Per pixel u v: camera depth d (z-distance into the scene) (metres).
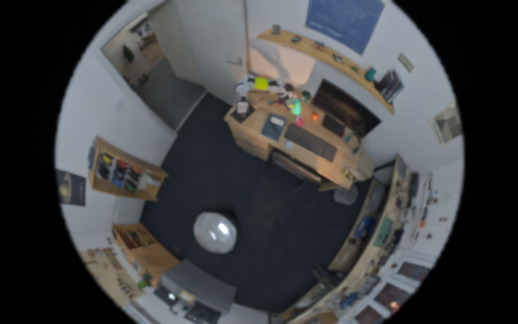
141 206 1.601
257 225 1.731
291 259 1.605
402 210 0.822
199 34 0.922
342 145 1.185
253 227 1.725
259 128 1.221
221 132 2.013
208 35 0.905
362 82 0.629
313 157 1.162
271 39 0.702
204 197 1.811
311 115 1.217
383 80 0.549
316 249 1.628
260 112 1.256
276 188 1.837
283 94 0.967
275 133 1.195
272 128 1.205
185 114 2.098
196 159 1.928
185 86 2.246
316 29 0.607
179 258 1.573
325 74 0.975
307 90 1.277
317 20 0.518
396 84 0.420
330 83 0.846
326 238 1.661
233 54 1.049
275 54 1.052
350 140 1.197
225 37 0.869
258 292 1.453
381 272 0.629
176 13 0.593
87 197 0.425
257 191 1.830
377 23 0.197
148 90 2.309
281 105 1.273
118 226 0.993
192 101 2.154
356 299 0.520
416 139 0.649
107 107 0.595
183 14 0.603
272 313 1.263
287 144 1.180
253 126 1.226
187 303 0.751
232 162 1.916
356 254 1.211
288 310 1.149
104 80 0.367
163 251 1.451
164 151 1.887
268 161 1.916
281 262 1.597
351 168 1.137
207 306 0.758
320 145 1.161
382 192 1.419
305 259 1.596
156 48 2.919
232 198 1.811
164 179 1.862
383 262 0.646
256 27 0.816
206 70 1.563
